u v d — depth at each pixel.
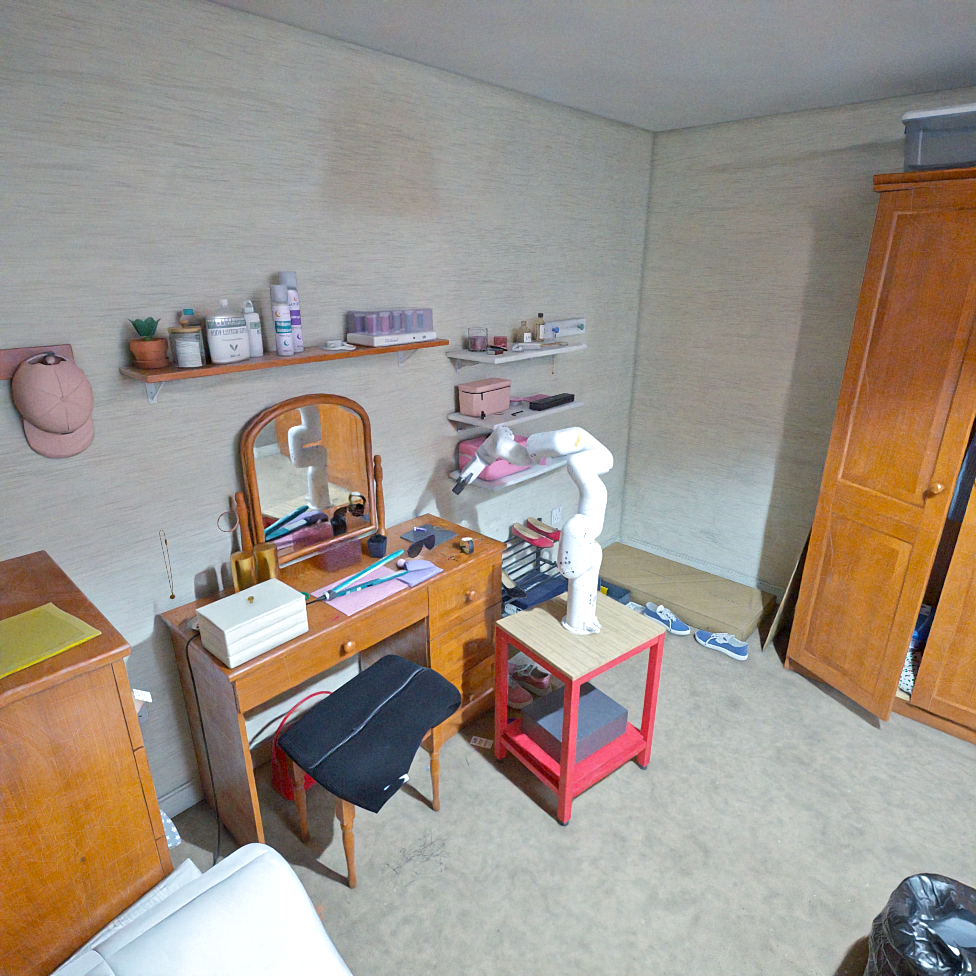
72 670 0.920
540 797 2.165
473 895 1.830
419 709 1.846
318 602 1.937
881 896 1.830
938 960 1.314
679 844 1.991
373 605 1.921
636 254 3.372
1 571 1.199
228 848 1.975
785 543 3.296
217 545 1.984
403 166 2.154
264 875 0.947
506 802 2.144
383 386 2.320
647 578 3.473
